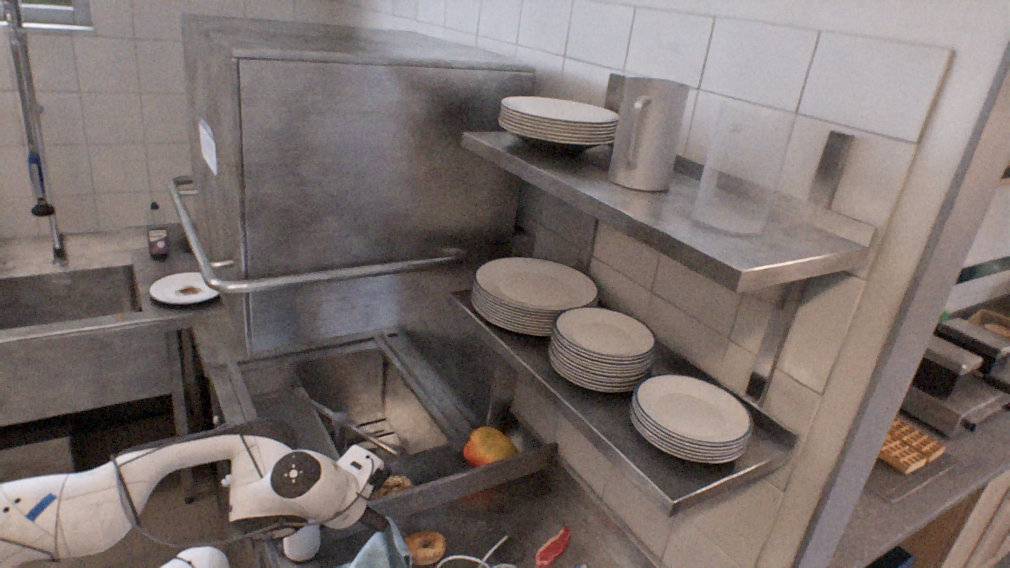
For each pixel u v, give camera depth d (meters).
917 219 0.861
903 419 2.087
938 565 2.080
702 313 1.195
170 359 2.292
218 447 0.974
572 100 1.441
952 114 0.810
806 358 1.023
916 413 2.075
